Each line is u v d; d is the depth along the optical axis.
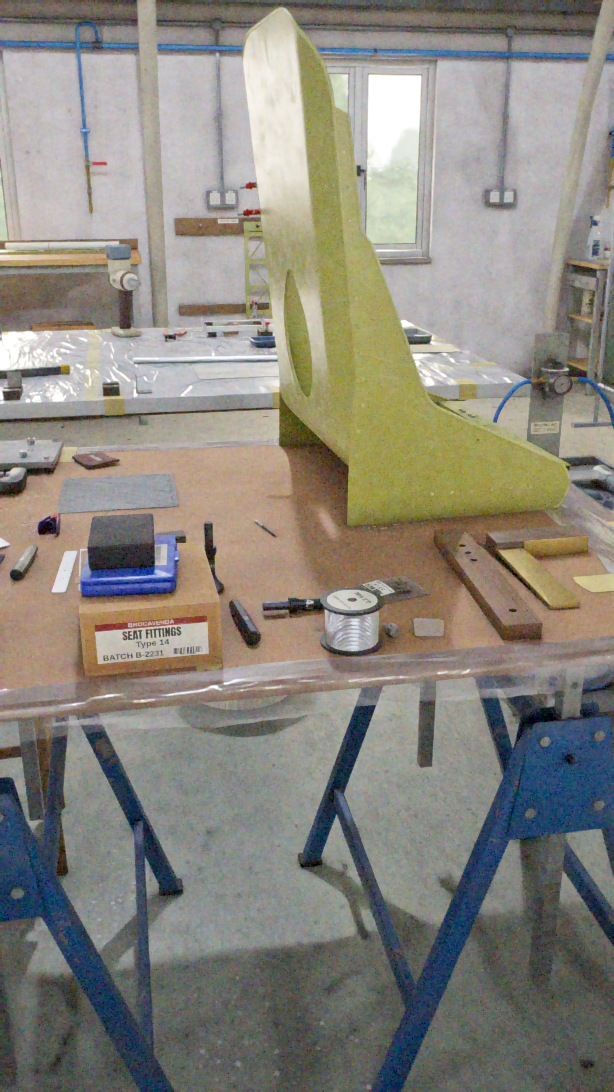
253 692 0.947
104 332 3.445
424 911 1.784
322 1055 1.491
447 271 6.072
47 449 1.672
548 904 1.317
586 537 1.256
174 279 5.788
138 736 2.348
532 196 6.008
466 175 5.890
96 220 5.595
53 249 5.383
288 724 2.397
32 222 5.536
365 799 2.106
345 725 2.392
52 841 1.204
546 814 1.255
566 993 1.603
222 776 2.189
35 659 0.987
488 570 1.159
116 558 0.980
